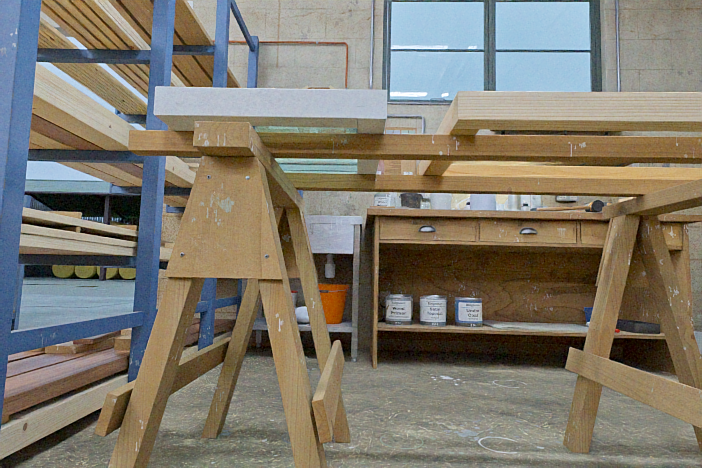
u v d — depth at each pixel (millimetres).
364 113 865
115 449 784
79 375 1371
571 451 1339
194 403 1725
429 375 2325
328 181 1327
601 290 1413
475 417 1638
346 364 2559
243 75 3341
